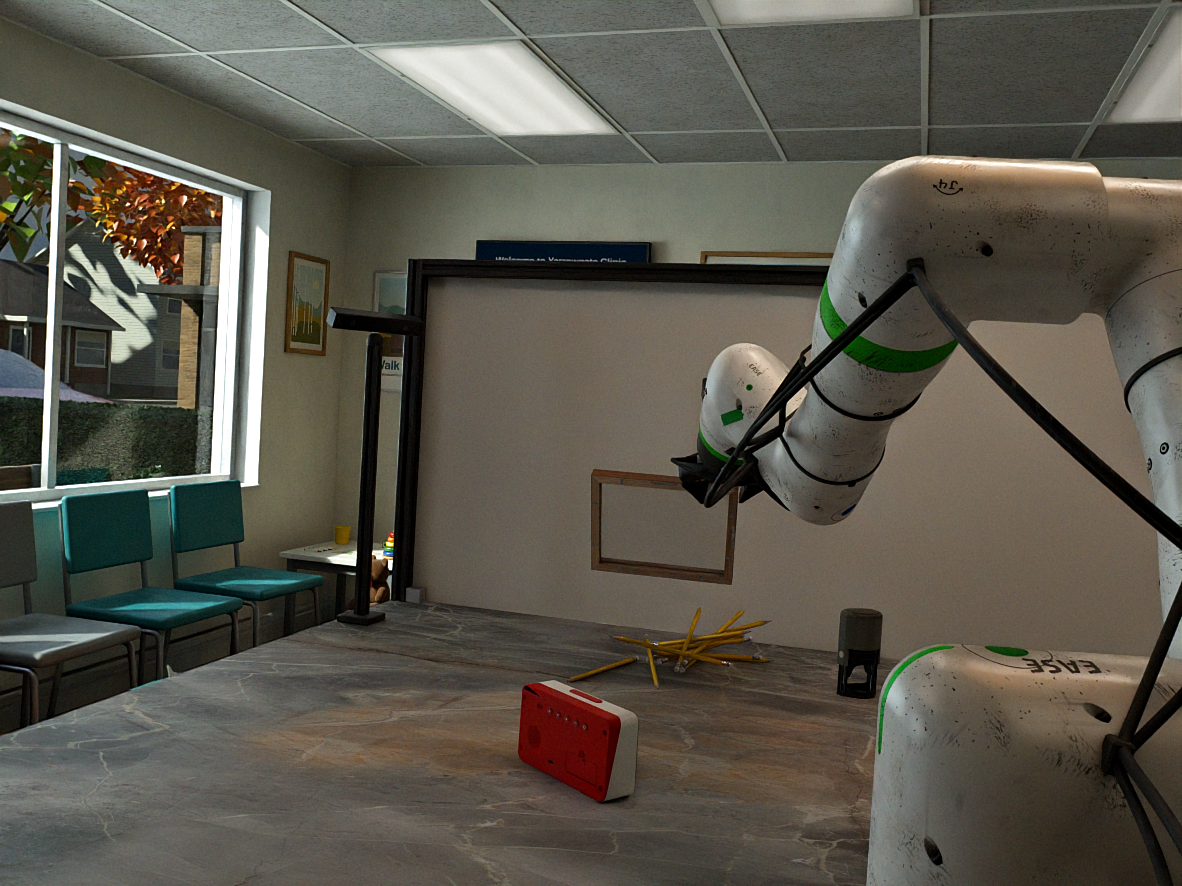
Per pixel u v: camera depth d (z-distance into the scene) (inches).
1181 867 21.51
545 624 73.23
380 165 217.90
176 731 47.15
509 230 211.07
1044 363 65.71
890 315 32.64
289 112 178.67
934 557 67.85
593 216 205.77
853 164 190.89
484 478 77.18
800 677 62.81
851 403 37.96
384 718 50.65
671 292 72.76
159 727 47.55
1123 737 21.43
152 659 172.49
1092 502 65.01
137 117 162.03
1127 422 64.36
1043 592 65.93
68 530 143.75
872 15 119.02
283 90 165.27
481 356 77.10
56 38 145.27
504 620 73.76
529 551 76.21
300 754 45.15
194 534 168.73
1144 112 149.82
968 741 22.00
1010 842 21.51
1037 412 22.63
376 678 57.44
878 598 68.94
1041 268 30.50
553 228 208.28
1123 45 124.81
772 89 150.06
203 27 137.31
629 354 73.73
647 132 177.64
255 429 197.48
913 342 33.53
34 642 123.00
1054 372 65.54
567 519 75.30
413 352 77.44
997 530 66.68
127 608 143.20
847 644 58.96
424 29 133.25
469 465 77.52
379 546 210.33
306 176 206.30
